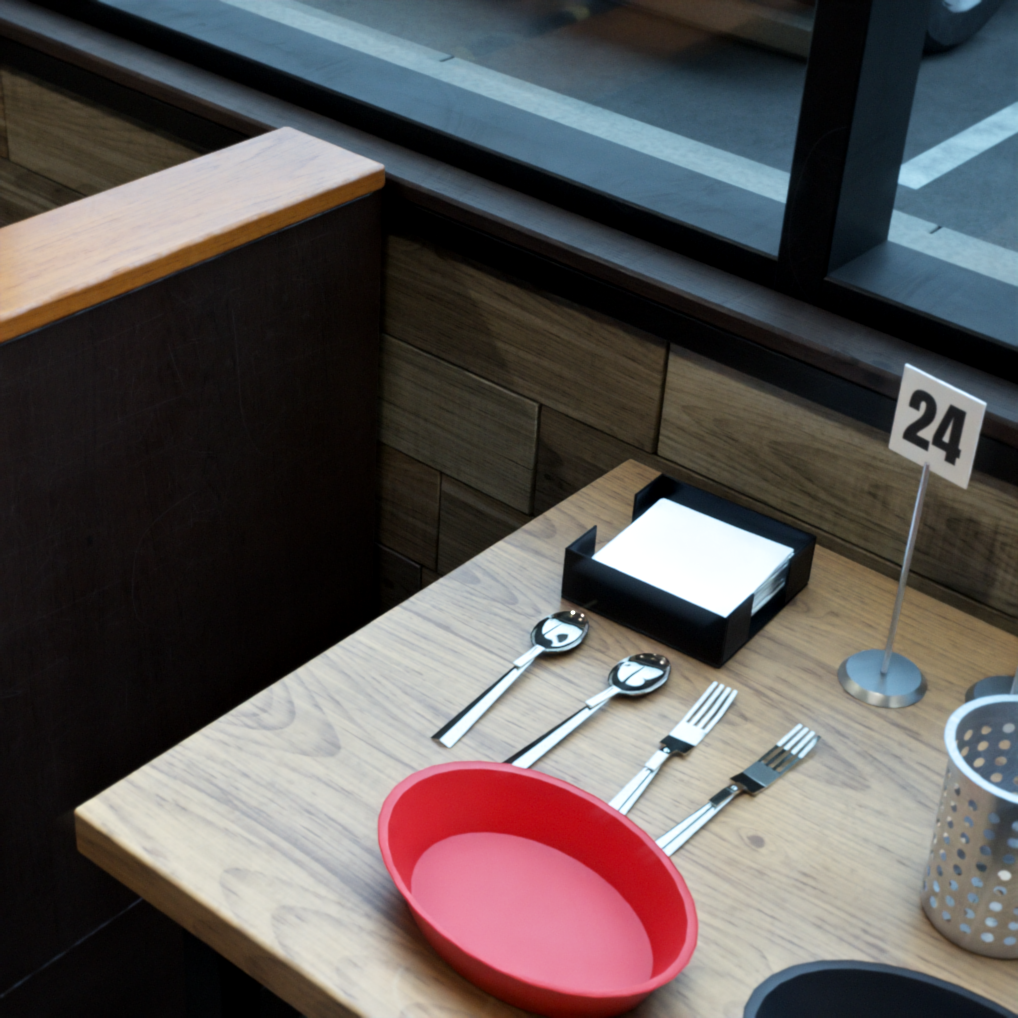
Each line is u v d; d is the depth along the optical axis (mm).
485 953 1205
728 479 1723
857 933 1245
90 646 1742
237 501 1828
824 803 1351
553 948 1212
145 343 1643
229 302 1707
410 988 1182
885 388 1542
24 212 2264
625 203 1725
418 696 1424
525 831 1295
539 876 1266
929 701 1456
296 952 1202
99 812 1298
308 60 1977
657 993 1191
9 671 1671
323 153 1812
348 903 1240
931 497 1587
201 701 1909
